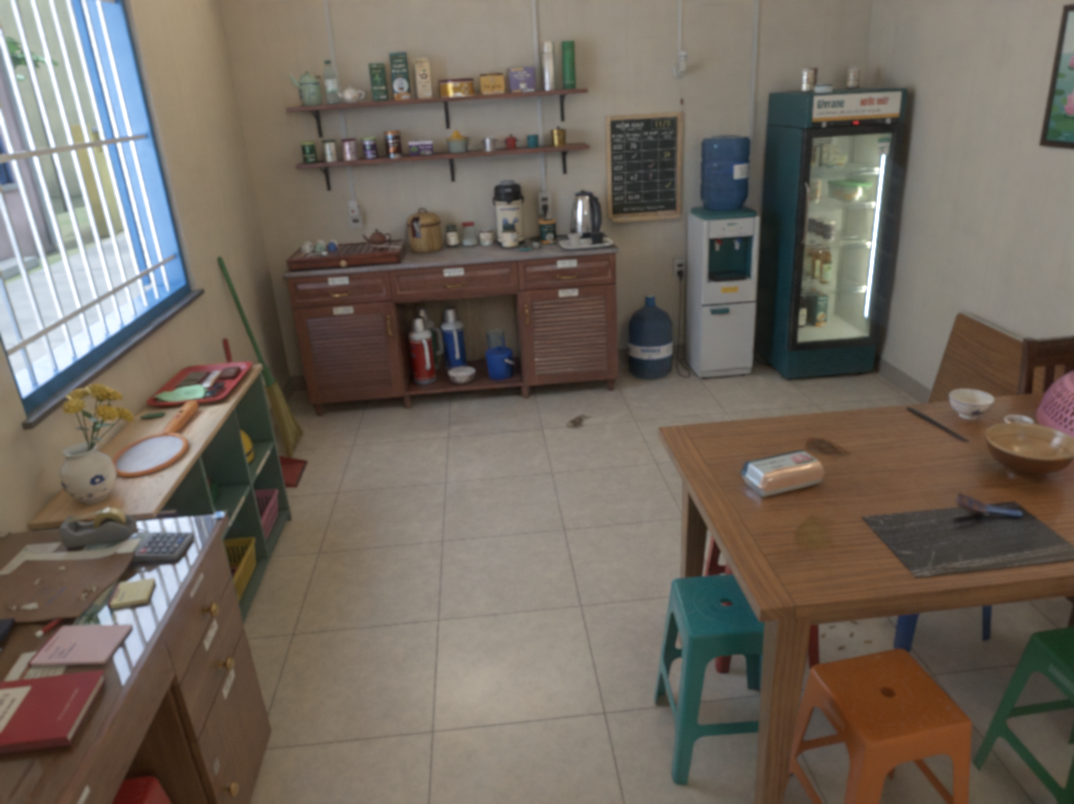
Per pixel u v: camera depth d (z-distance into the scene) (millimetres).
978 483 1831
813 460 1858
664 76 4270
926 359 4004
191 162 3383
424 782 2022
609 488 3424
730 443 2106
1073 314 2957
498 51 4147
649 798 1938
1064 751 1987
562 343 4313
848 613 1568
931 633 2435
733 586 2001
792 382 4452
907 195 4045
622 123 4336
